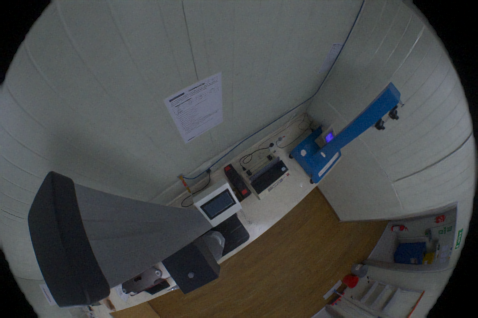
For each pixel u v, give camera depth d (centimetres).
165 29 23.0
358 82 80.7
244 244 117.5
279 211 126.0
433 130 33.3
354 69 76.6
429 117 33.8
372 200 123.7
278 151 143.2
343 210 182.7
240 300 169.9
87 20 8.7
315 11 34.5
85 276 6.1
